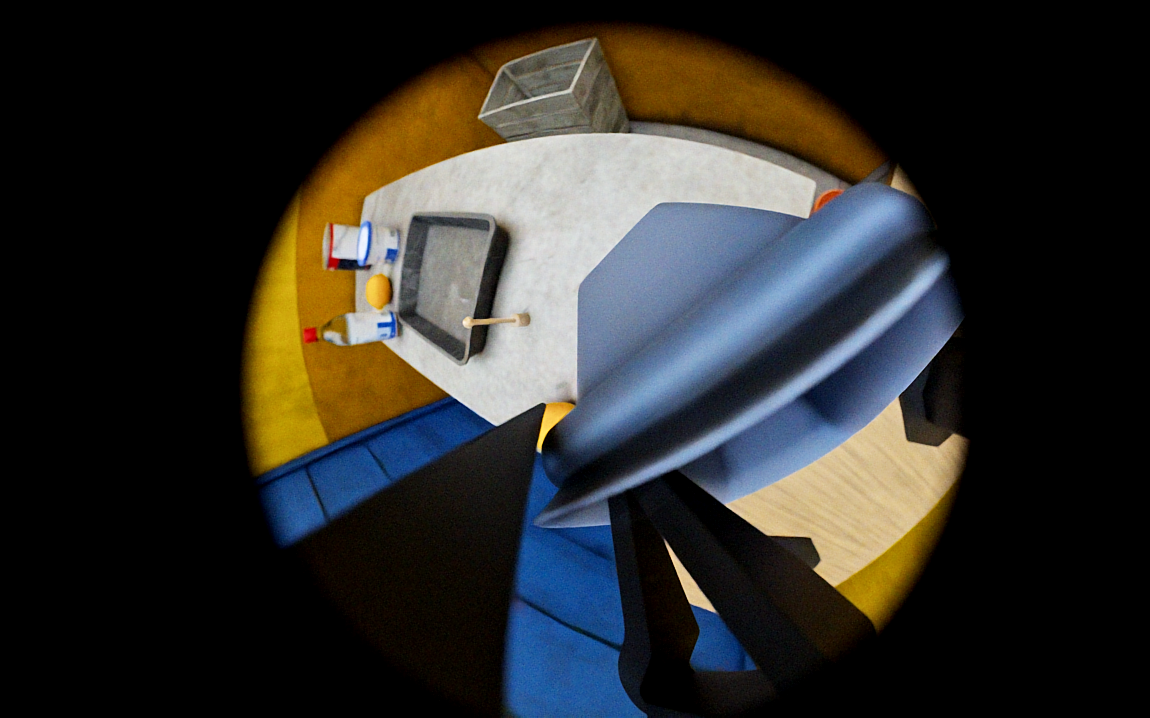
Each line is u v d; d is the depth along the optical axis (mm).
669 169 188
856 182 455
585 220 239
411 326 348
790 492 247
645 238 92
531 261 279
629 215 221
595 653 419
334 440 620
